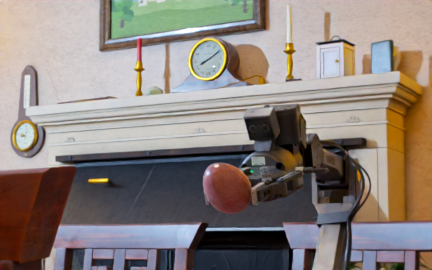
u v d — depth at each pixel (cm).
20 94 395.2
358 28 320.4
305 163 133.0
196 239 214.3
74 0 387.9
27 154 389.5
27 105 392.1
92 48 380.1
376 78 285.4
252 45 341.3
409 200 304.5
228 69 329.9
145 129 336.2
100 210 321.4
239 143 315.5
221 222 290.8
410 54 309.7
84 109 343.3
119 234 225.8
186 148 321.4
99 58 377.6
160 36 360.5
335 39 324.4
